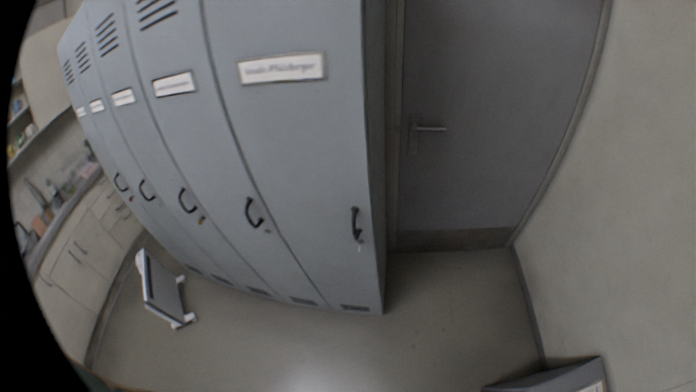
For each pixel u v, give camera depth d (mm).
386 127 973
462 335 1070
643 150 535
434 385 821
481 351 971
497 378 811
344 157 446
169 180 515
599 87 765
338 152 439
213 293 1105
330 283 838
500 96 885
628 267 521
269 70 337
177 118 385
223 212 583
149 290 652
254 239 661
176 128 401
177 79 328
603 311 571
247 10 276
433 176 1142
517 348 948
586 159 872
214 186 514
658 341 242
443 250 1572
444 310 1216
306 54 325
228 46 307
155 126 395
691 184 311
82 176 626
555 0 631
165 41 279
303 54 325
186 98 358
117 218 914
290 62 331
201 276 1110
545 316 960
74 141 634
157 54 290
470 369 884
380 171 791
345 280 807
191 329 829
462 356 958
